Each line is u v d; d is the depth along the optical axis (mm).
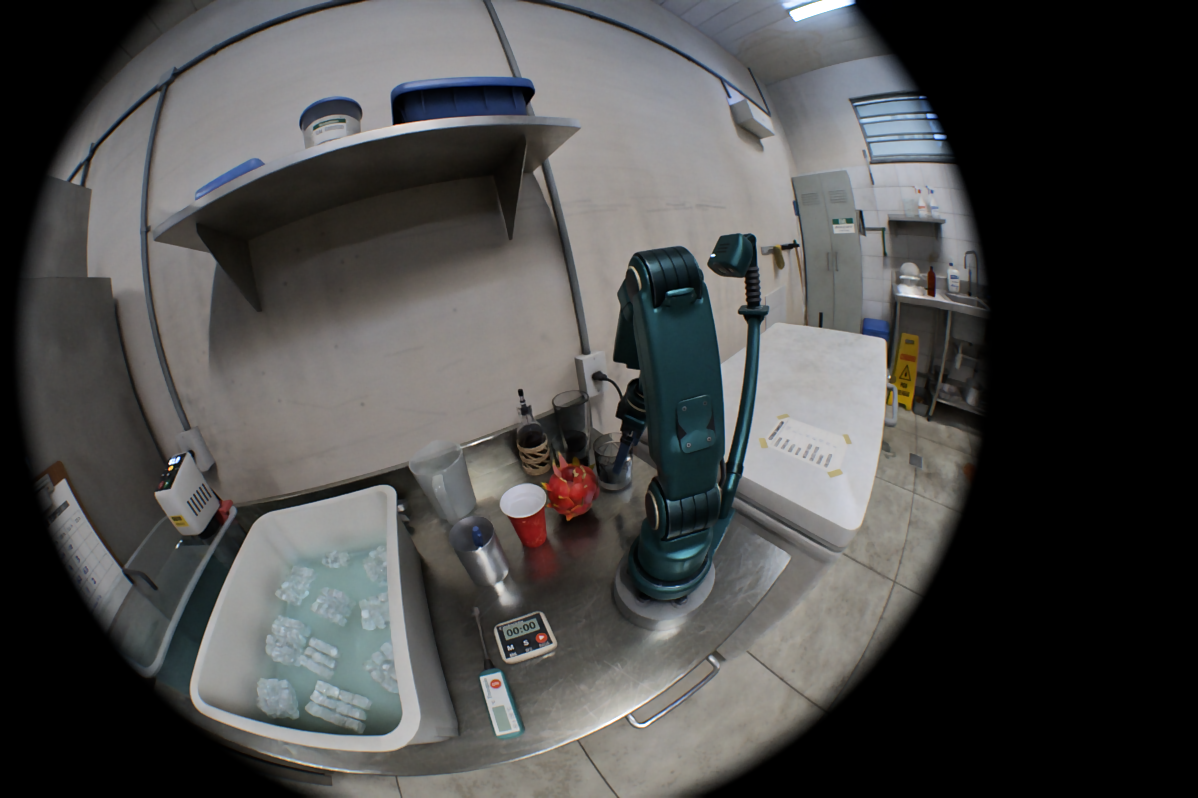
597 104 657
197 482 279
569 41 586
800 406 475
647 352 217
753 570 223
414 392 630
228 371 469
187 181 337
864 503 158
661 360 206
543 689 176
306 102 418
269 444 525
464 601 339
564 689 170
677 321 203
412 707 95
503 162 529
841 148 787
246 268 432
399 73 476
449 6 449
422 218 574
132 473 231
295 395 538
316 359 545
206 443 455
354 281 550
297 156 283
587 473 457
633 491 494
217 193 245
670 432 205
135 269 304
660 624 207
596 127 668
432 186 568
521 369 706
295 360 529
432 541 484
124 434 243
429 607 330
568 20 566
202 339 432
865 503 156
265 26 262
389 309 584
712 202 880
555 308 711
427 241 587
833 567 366
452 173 533
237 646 115
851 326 1100
